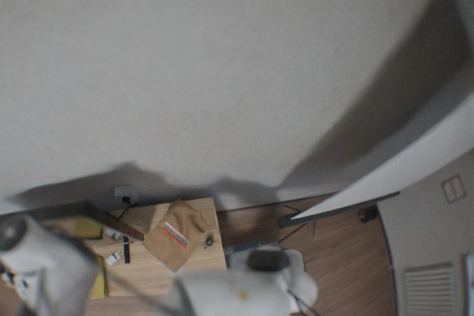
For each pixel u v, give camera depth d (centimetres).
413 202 89.6
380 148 64.0
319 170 83.7
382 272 111.9
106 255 70.4
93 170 53.1
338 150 63.8
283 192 111.9
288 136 52.1
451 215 47.8
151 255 71.6
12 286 57.9
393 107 34.3
